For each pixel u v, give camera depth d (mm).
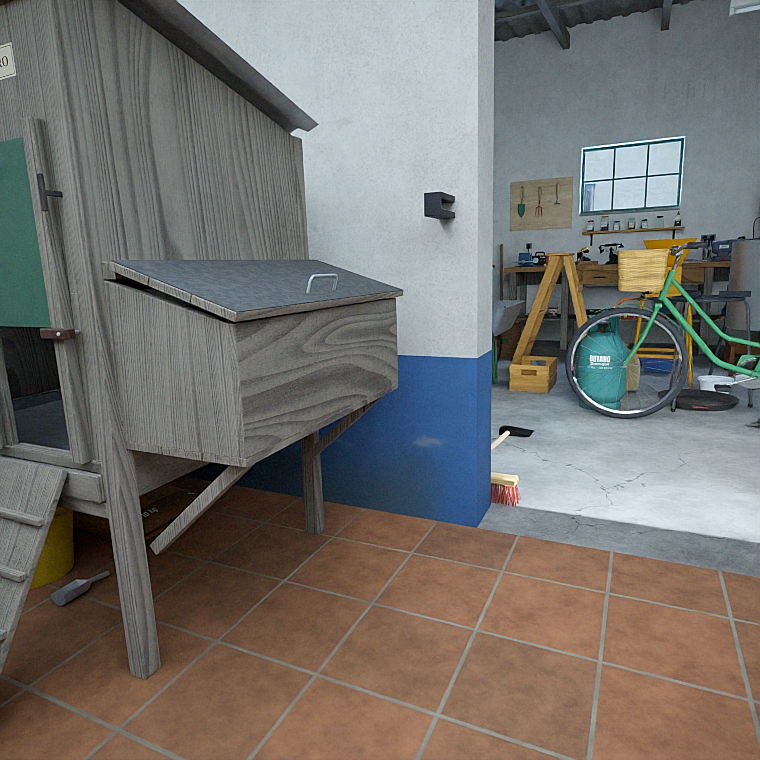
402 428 2020
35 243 1135
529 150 6278
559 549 1803
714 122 5494
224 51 1324
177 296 1026
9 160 1119
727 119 5444
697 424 3096
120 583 1248
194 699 1220
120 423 1179
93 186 1090
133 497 1221
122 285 1114
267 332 1091
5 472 1286
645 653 1316
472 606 1519
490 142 1846
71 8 1029
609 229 6085
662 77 5605
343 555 1811
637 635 1379
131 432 1177
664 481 2323
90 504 1239
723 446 2725
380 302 1555
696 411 3357
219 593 1620
